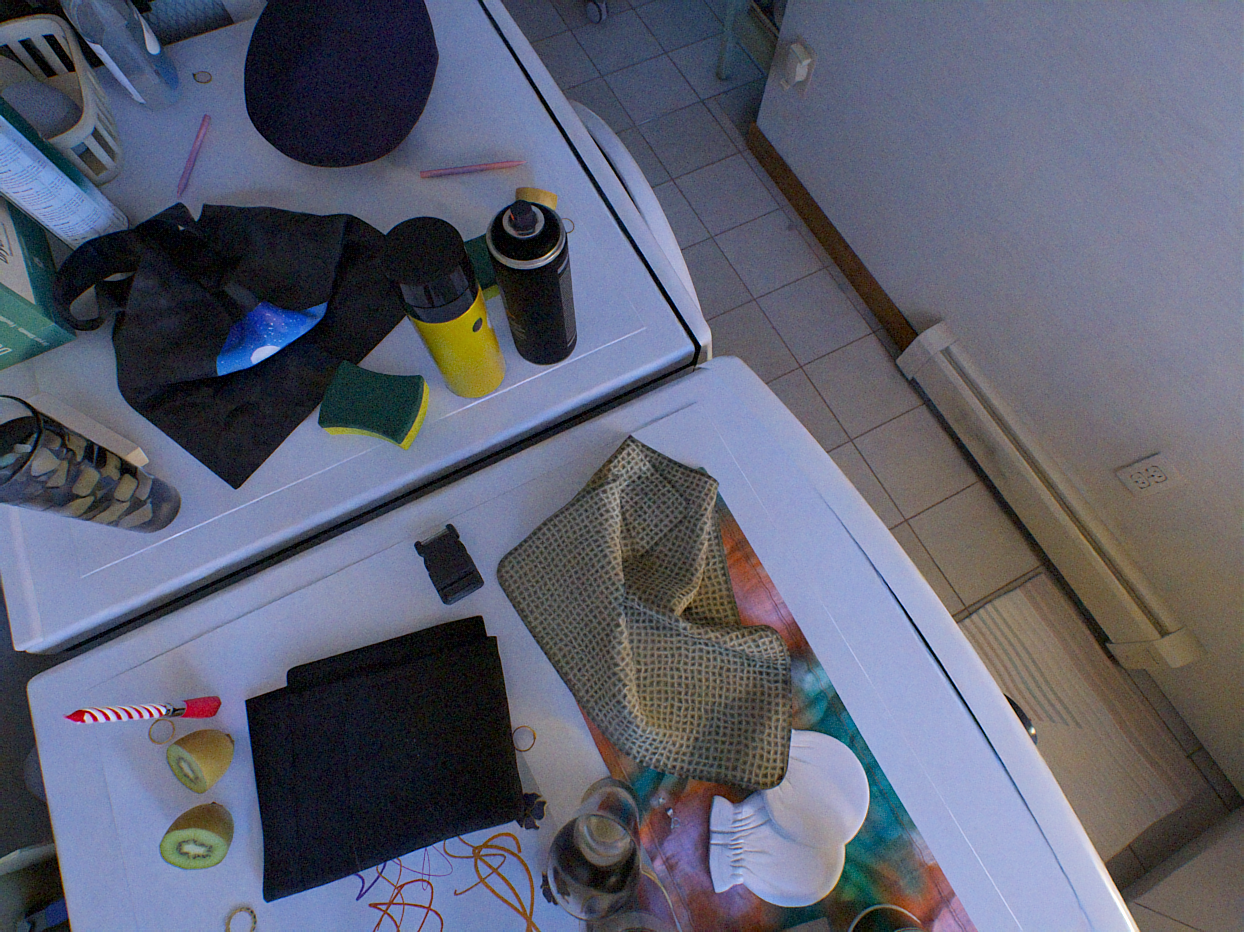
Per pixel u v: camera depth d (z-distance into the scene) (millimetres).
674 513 544
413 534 550
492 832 471
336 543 547
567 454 577
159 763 485
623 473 561
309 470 574
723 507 559
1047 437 1414
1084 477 1370
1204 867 1160
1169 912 1104
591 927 358
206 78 737
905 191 1477
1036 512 1457
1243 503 1090
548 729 496
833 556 548
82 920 451
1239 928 1003
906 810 479
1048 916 459
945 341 1527
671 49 2113
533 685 507
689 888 460
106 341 617
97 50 649
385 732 480
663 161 1947
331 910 453
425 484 613
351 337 617
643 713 488
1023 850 473
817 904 457
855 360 1716
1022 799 486
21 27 671
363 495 569
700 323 634
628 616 523
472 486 565
